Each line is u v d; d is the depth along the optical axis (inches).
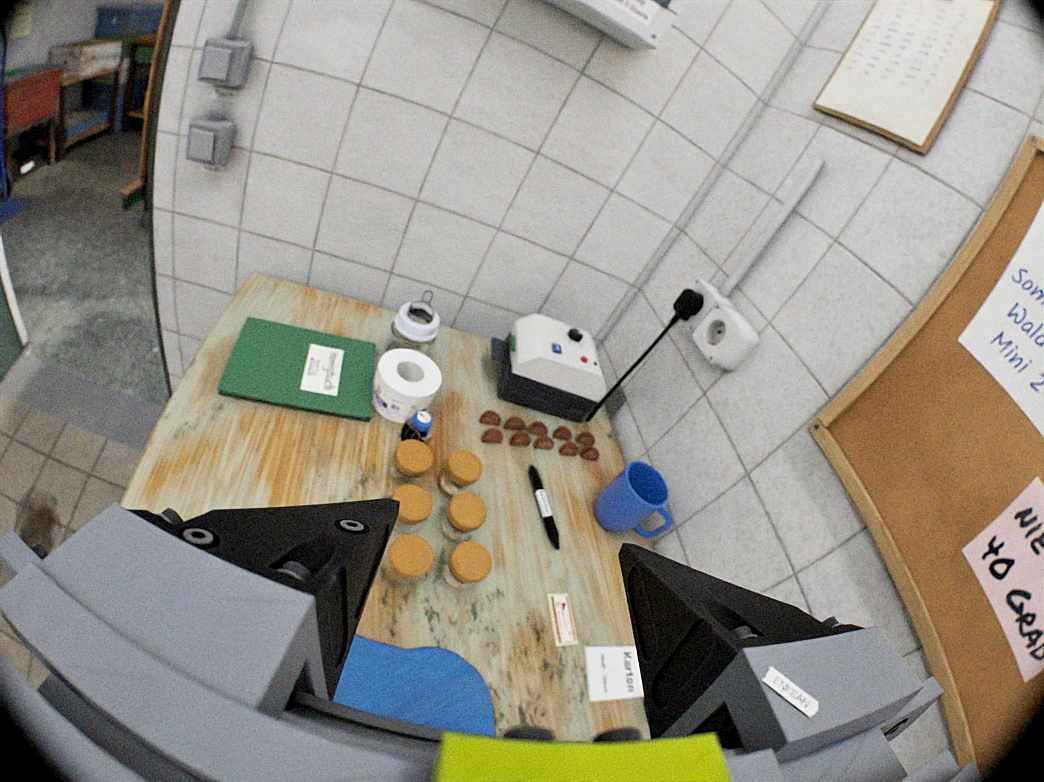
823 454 15.23
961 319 9.87
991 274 8.61
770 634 2.33
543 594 17.68
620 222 27.63
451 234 26.66
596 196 26.09
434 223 25.92
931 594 8.36
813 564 13.90
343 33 16.66
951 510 8.83
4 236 35.75
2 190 36.75
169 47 13.66
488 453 22.86
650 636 3.30
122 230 57.51
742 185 23.36
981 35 6.60
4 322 25.69
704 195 26.68
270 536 2.47
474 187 24.64
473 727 11.50
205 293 25.86
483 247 27.68
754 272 21.48
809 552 14.30
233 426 16.17
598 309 32.73
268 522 2.69
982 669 5.04
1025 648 3.84
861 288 14.93
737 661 2.04
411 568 14.09
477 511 17.45
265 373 18.61
